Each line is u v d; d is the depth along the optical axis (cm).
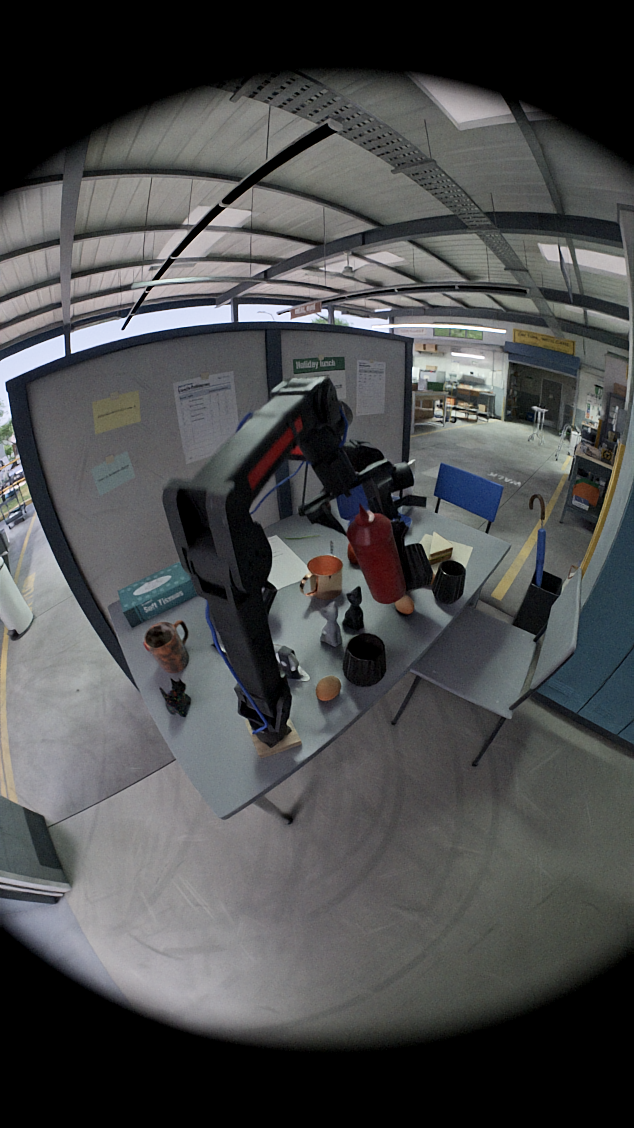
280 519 130.3
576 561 217.7
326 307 860.2
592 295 289.3
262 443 29.6
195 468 93.7
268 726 44.6
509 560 221.4
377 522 53.2
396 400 151.1
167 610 79.8
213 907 48.5
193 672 63.2
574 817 66.1
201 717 53.9
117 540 82.2
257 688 40.7
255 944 36.9
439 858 68.8
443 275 478.1
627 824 49.4
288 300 754.8
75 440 59.6
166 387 73.5
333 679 58.2
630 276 36.3
